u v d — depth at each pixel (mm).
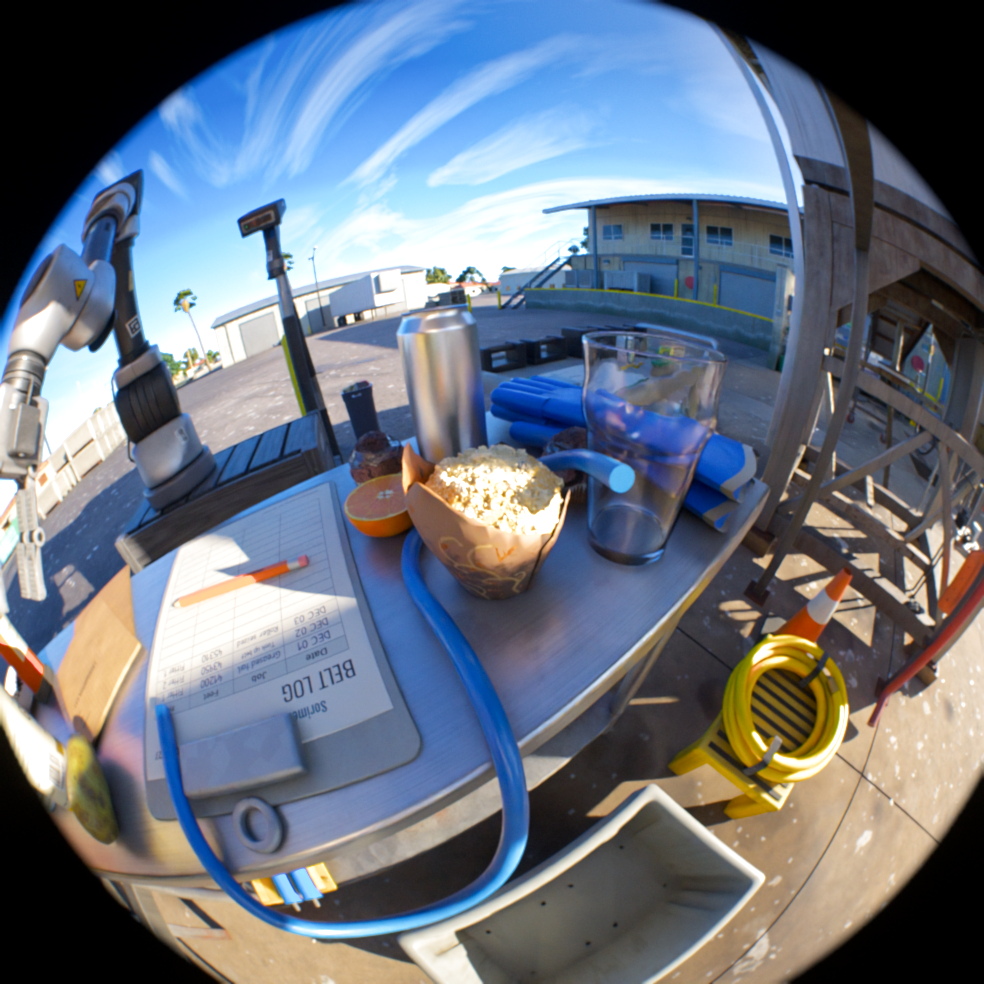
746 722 533
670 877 417
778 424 1099
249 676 164
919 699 468
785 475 1134
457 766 136
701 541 247
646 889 406
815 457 1791
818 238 505
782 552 1000
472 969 217
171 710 130
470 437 278
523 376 930
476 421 275
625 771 754
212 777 97
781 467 1139
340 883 365
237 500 463
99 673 124
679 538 252
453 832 504
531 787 587
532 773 613
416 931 259
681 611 220
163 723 111
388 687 168
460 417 263
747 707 585
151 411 337
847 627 924
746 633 1047
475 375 254
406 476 191
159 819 62
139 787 73
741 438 2363
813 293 670
